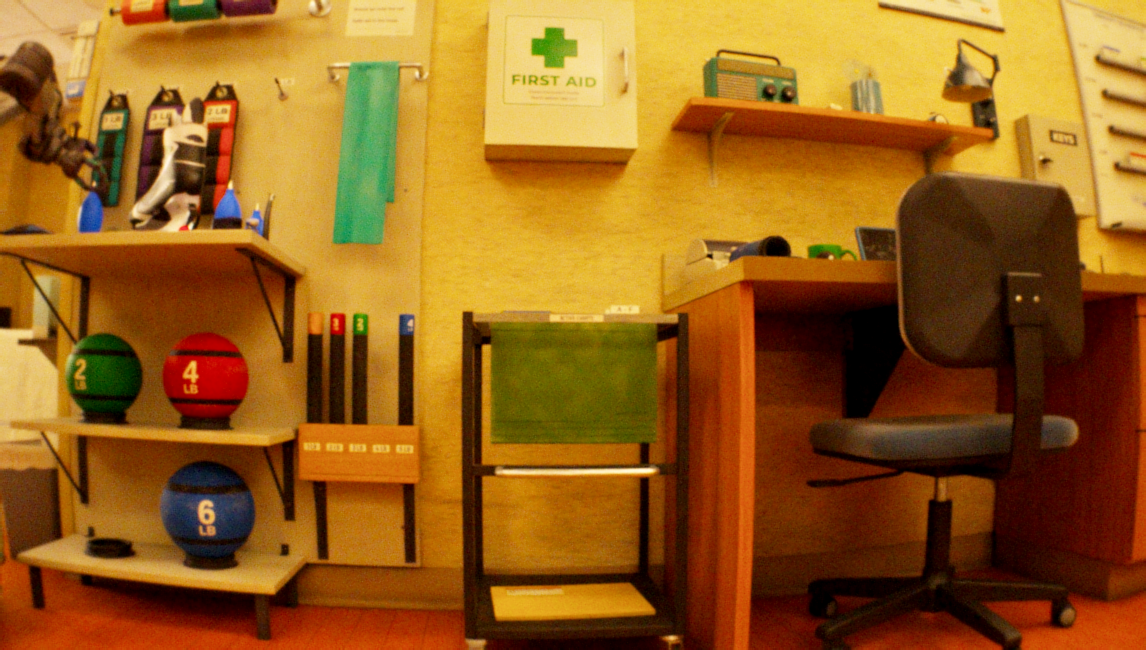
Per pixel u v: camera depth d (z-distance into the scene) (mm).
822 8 2000
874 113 1833
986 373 1960
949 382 1945
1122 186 2061
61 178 6247
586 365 1436
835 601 1619
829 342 1893
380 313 1788
